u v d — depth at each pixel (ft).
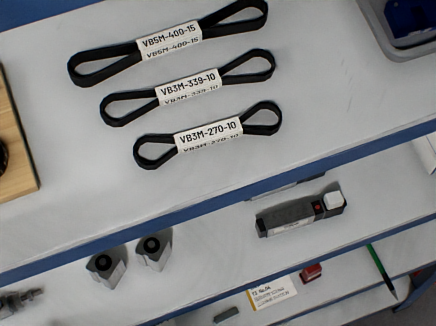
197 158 2.073
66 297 3.109
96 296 3.110
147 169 2.055
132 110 2.137
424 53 2.160
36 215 2.006
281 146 2.087
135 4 2.289
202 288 3.122
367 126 2.112
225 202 2.131
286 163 2.066
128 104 2.145
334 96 2.152
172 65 2.198
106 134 2.105
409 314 5.961
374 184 3.312
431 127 2.216
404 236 4.516
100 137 2.102
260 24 2.230
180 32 2.183
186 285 3.128
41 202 2.021
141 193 2.031
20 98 2.155
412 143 3.390
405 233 4.524
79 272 3.153
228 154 2.078
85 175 2.054
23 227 1.992
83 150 2.085
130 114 2.094
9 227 1.992
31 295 3.059
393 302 5.605
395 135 2.160
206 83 2.132
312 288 4.386
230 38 2.236
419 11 2.220
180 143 2.053
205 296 3.109
